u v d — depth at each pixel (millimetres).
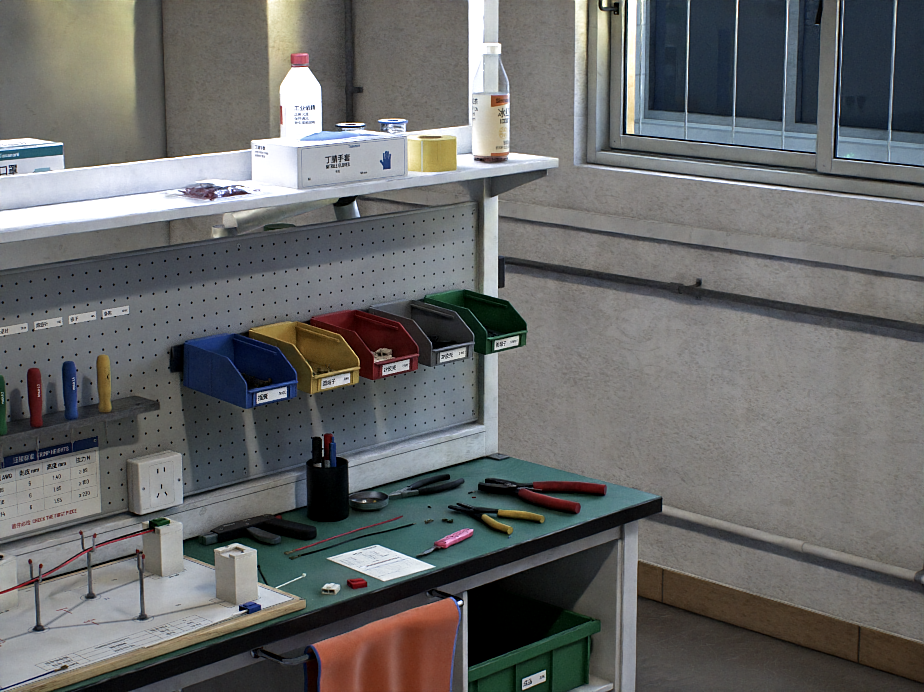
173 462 3156
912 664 4713
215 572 2905
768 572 4991
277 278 3300
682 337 5071
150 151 5968
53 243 5768
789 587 4951
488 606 3673
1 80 5562
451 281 3600
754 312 4895
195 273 3174
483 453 3708
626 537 3466
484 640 3692
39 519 3027
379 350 3351
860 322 4633
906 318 4585
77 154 5782
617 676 3516
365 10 5721
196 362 3142
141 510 3125
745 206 4864
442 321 3462
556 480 3569
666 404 5144
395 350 3360
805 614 4917
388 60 5685
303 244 3330
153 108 5952
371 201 5831
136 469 3113
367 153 3209
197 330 3194
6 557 2862
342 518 3335
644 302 5143
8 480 2976
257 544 3210
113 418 3019
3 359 2939
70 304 3010
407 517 3352
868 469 4727
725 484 5046
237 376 3073
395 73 5673
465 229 3606
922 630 4689
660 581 5243
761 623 5021
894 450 4666
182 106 5914
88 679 2646
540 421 5478
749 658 4868
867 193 4667
